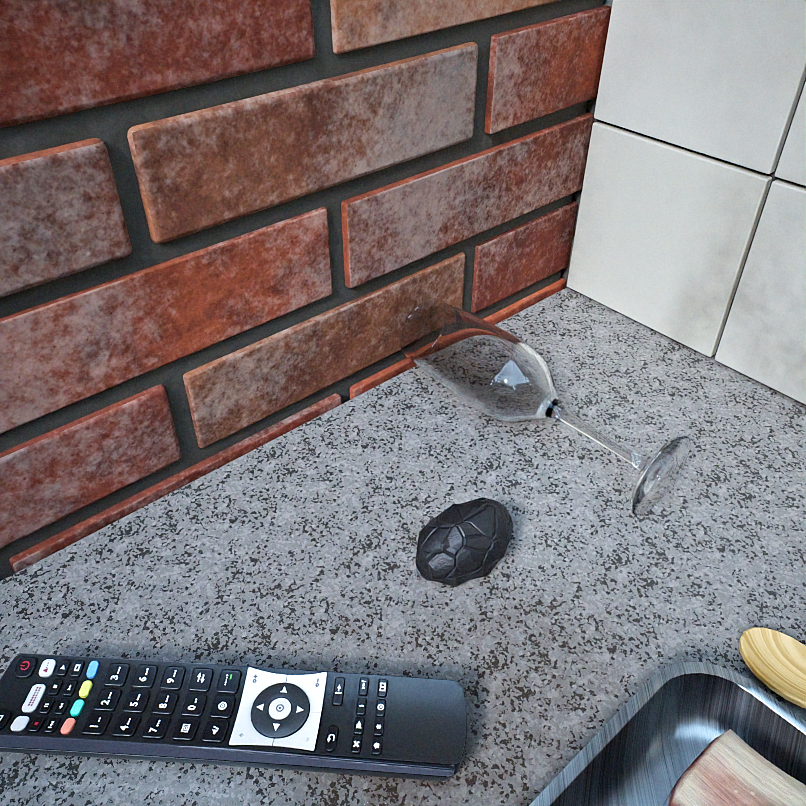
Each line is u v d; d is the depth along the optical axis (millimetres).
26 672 384
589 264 678
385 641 424
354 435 555
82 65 355
